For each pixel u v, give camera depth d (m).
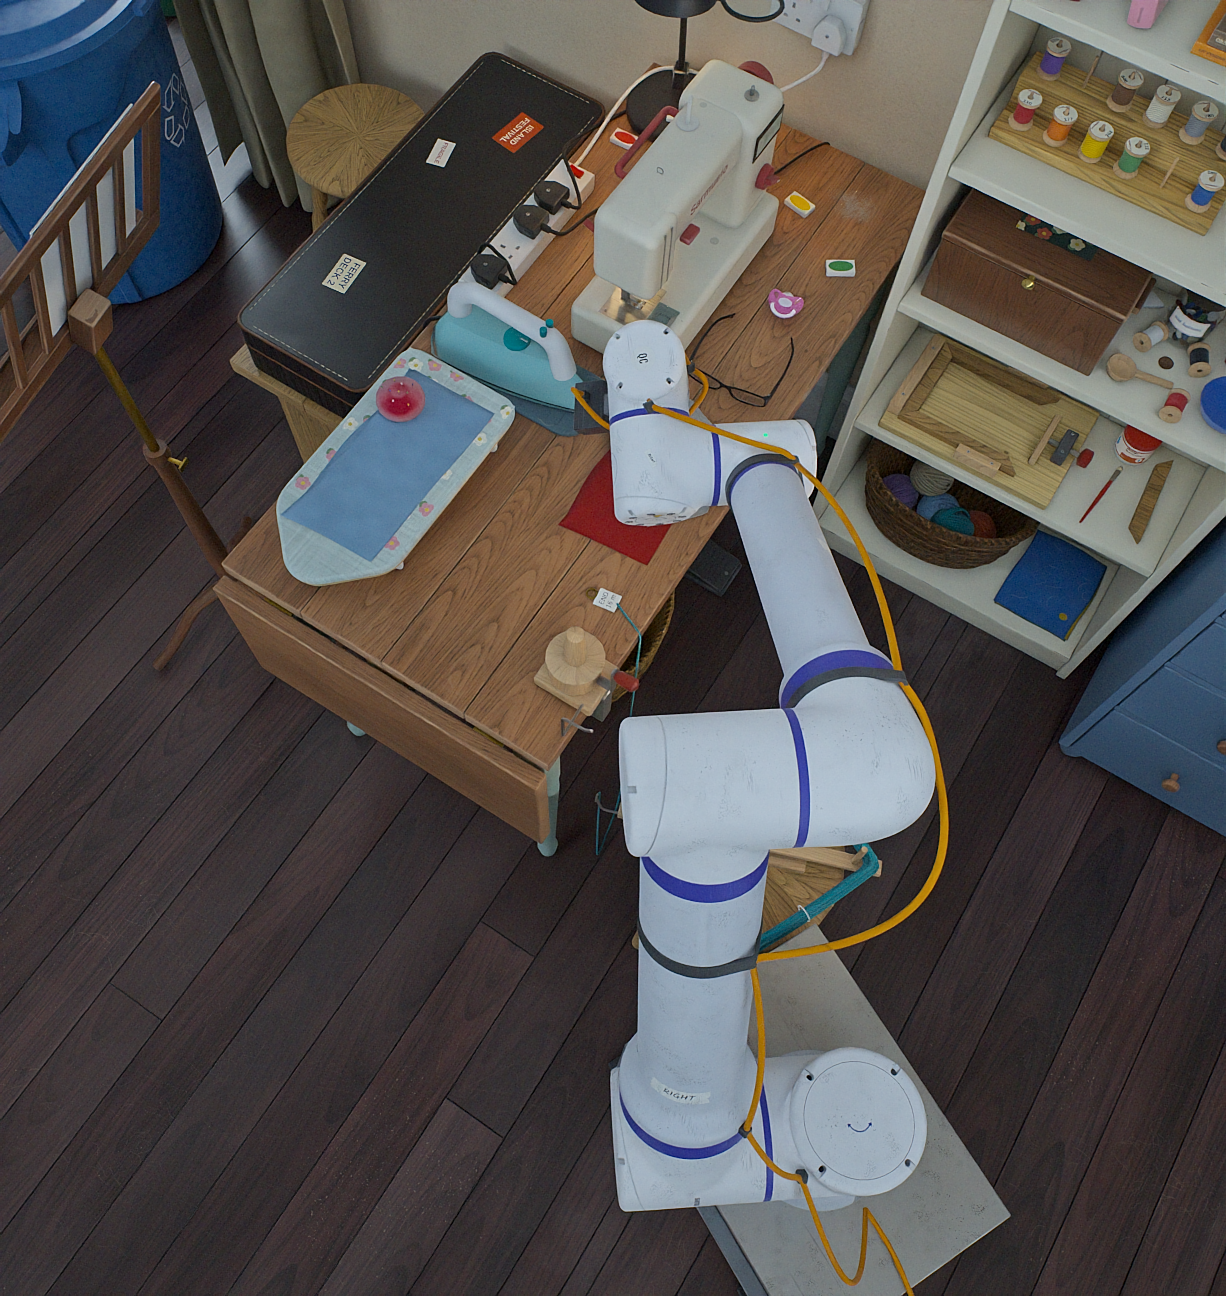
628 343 1.448
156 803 2.377
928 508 2.488
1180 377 1.868
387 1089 2.174
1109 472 2.174
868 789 0.982
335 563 1.669
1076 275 1.765
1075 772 2.433
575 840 2.360
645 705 2.475
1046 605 2.482
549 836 2.204
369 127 2.485
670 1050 1.223
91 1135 2.136
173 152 2.603
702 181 1.691
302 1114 2.156
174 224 2.725
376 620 1.717
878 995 2.253
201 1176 2.113
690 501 1.463
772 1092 1.394
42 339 1.614
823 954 1.724
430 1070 2.188
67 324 1.672
